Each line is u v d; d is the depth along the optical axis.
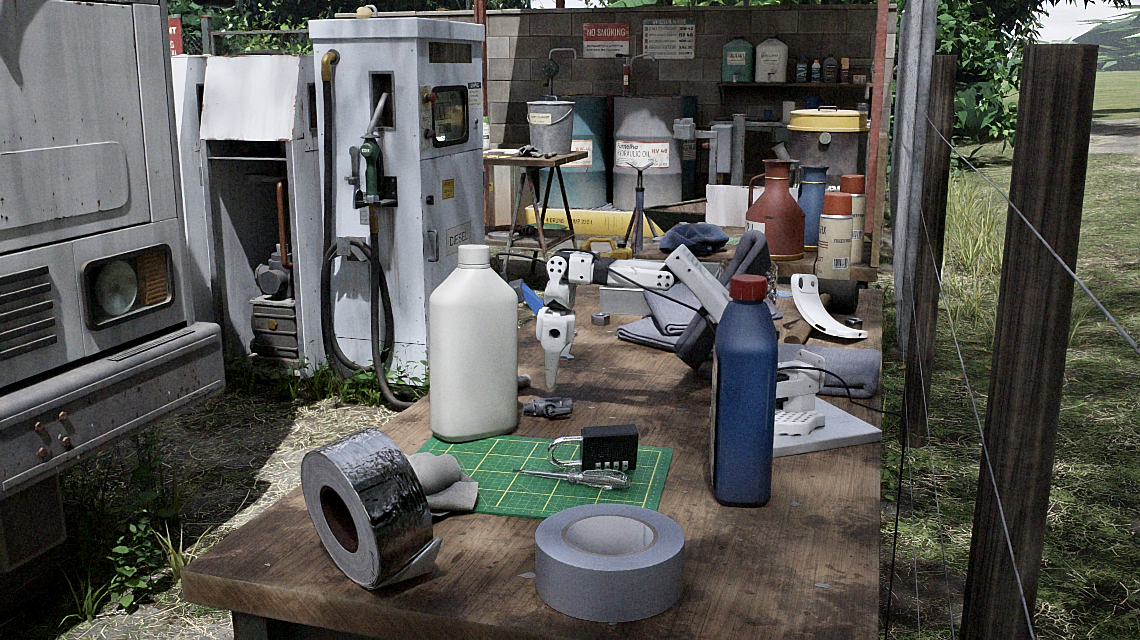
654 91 8.960
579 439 1.114
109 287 2.481
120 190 2.436
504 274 1.312
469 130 4.313
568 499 1.070
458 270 1.219
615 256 5.631
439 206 4.071
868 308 1.936
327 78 3.824
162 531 2.897
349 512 0.857
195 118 4.088
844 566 0.928
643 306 1.875
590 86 9.121
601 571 0.824
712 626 0.829
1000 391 1.176
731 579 0.906
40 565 2.512
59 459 2.222
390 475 0.851
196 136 4.102
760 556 0.949
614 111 8.009
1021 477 1.174
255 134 3.994
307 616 0.889
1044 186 1.104
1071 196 1.102
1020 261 1.136
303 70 3.982
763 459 1.038
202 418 3.848
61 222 2.266
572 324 1.279
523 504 1.057
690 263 1.217
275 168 4.587
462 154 4.259
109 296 2.478
